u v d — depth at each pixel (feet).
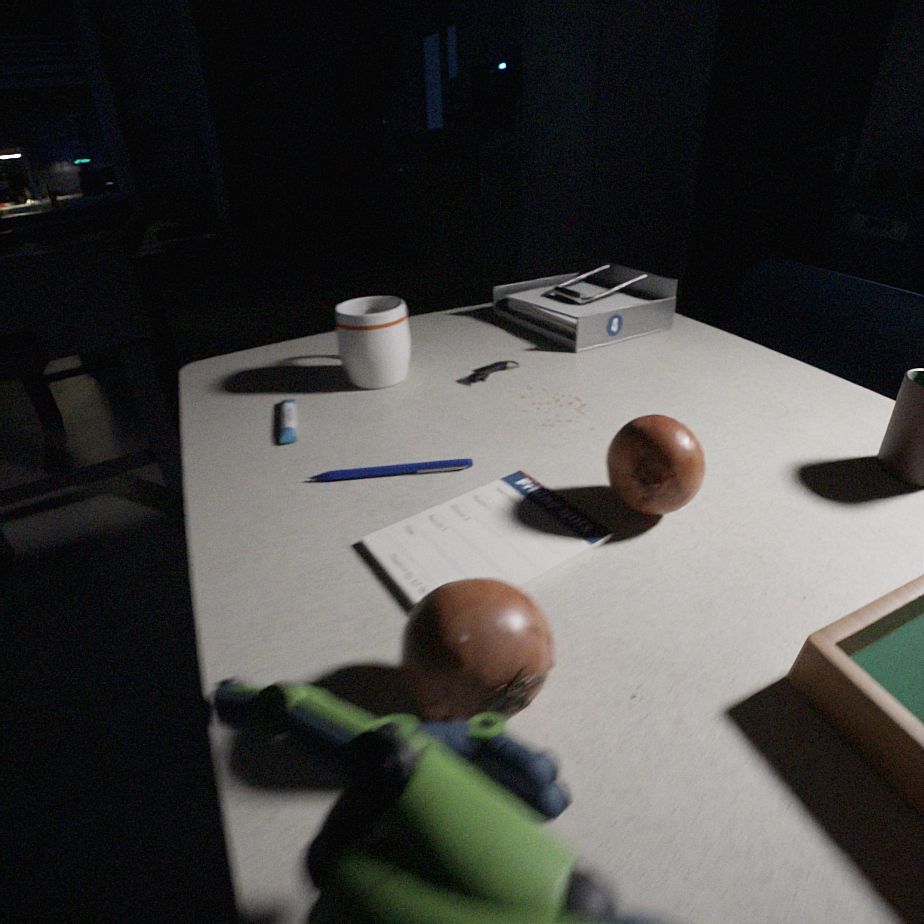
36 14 10.753
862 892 0.617
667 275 10.012
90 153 17.583
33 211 12.385
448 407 1.873
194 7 16.619
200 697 3.603
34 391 7.083
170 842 2.754
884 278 5.472
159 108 14.164
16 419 7.761
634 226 9.105
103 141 17.005
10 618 4.208
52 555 4.925
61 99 16.388
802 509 1.327
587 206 8.476
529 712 0.891
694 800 0.744
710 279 9.152
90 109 16.519
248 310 12.152
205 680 0.951
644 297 2.568
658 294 2.533
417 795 0.379
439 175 13.035
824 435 1.649
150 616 4.255
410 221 15.374
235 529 1.335
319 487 1.484
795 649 0.964
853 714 0.773
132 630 4.122
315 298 12.673
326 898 0.350
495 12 11.754
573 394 1.934
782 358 2.222
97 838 2.749
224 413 1.910
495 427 1.740
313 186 22.055
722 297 9.048
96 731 3.337
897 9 5.358
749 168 7.735
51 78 11.657
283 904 0.641
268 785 0.784
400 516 1.363
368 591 1.146
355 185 18.962
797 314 2.867
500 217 11.207
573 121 7.980
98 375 9.181
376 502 1.417
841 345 2.665
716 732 0.836
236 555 1.251
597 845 0.700
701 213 8.841
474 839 0.343
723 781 0.764
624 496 1.280
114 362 7.542
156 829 2.812
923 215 4.919
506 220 11.042
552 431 1.708
